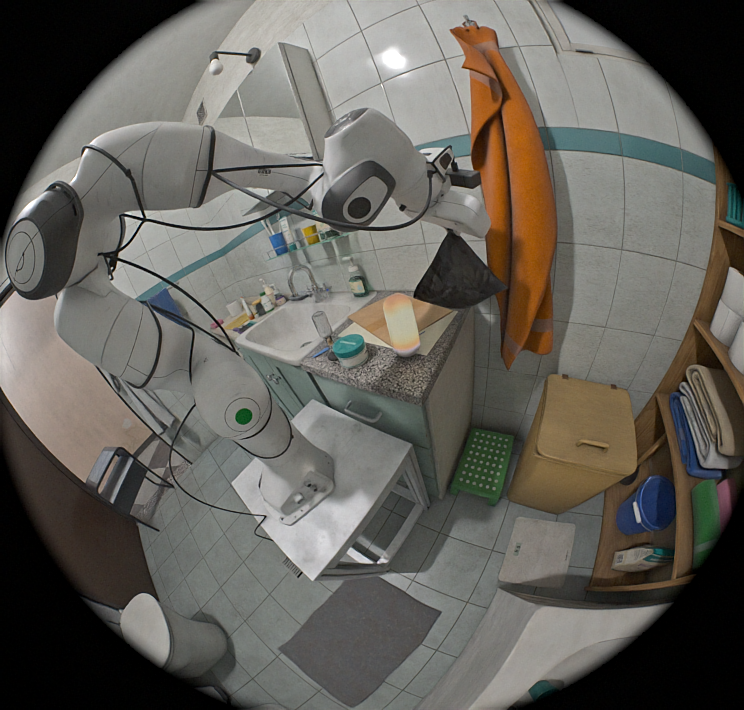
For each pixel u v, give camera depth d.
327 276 0.997
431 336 0.534
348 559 0.711
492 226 0.434
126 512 0.583
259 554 0.739
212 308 1.447
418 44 0.225
